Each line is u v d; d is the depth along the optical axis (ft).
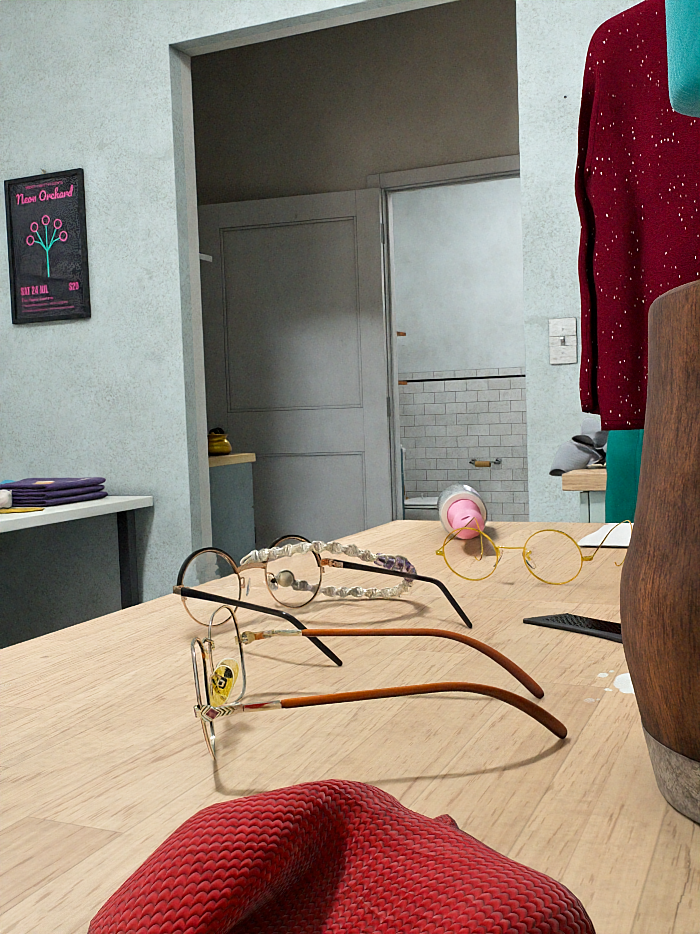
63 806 1.180
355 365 14.885
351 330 14.866
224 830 0.809
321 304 14.968
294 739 1.390
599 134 5.230
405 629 1.607
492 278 21.492
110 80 9.938
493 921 0.717
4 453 10.831
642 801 1.133
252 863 0.779
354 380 14.905
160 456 10.004
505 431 21.595
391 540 3.437
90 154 10.098
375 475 14.873
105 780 1.260
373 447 14.853
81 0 10.014
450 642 1.926
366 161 14.816
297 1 9.053
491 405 21.682
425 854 0.814
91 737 1.432
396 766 1.271
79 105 10.112
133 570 9.905
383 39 14.577
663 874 0.957
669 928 0.860
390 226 14.922
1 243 10.647
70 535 10.539
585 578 2.566
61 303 10.350
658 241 5.163
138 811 1.157
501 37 13.873
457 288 21.826
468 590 2.459
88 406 10.326
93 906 0.935
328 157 15.061
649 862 0.983
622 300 5.234
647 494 1.098
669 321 1.065
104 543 10.363
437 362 22.131
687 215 5.077
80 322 10.294
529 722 1.427
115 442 10.218
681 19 4.078
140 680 1.731
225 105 15.718
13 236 10.547
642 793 1.156
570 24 8.086
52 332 10.451
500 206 21.313
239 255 15.276
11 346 10.688
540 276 8.326
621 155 5.216
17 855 1.051
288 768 1.278
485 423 21.765
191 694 1.633
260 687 1.660
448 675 1.691
